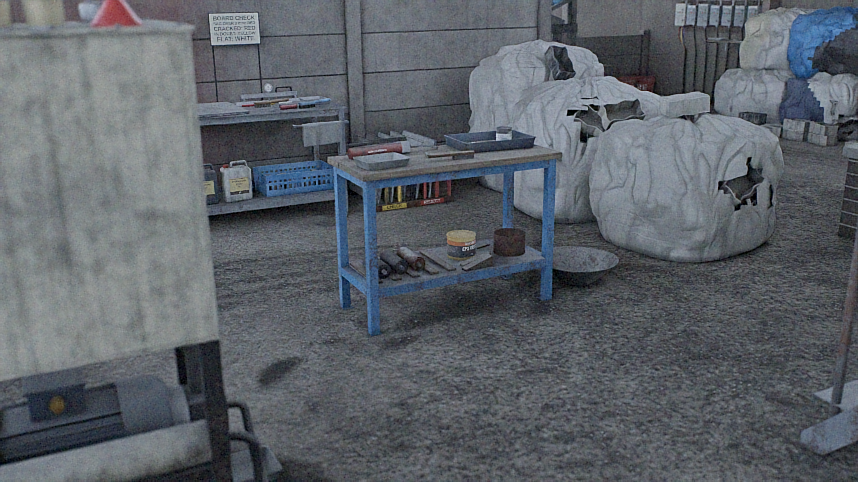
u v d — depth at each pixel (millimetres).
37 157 1810
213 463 2200
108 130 1861
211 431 2172
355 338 3866
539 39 6728
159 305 2020
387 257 4069
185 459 2164
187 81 1909
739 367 3516
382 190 6272
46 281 1887
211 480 2455
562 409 3185
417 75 6833
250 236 5521
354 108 6623
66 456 2067
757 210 4923
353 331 3947
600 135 5290
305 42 6338
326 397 3306
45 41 1757
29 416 2278
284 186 6055
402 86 6799
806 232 5436
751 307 4174
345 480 2741
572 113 5713
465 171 3877
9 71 1742
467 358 3639
